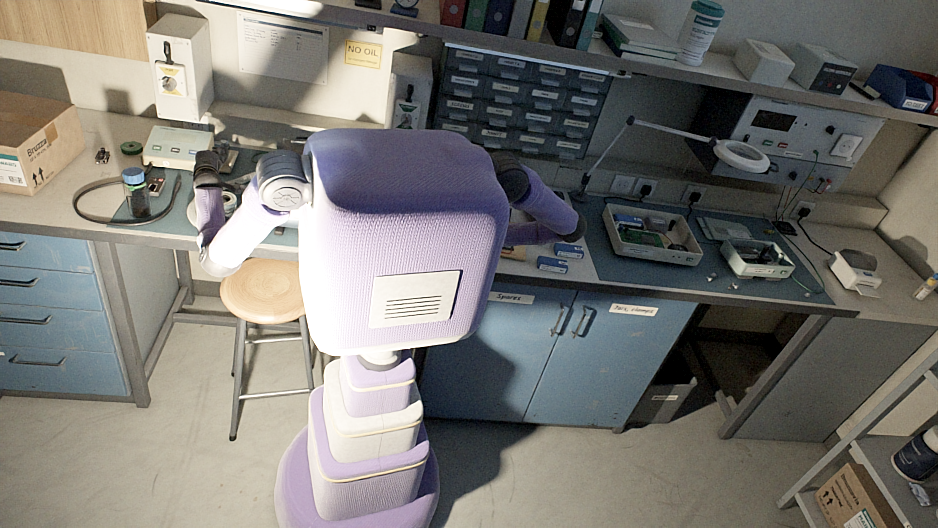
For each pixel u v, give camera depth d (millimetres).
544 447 2415
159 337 2308
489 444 2372
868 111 1978
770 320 3098
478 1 1667
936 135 2367
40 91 2023
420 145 1299
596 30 1930
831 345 2277
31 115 1696
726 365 3038
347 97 2123
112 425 2111
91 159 1850
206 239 1377
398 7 1734
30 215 1600
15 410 2081
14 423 2044
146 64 1992
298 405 2333
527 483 2270
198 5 1884
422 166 1226
